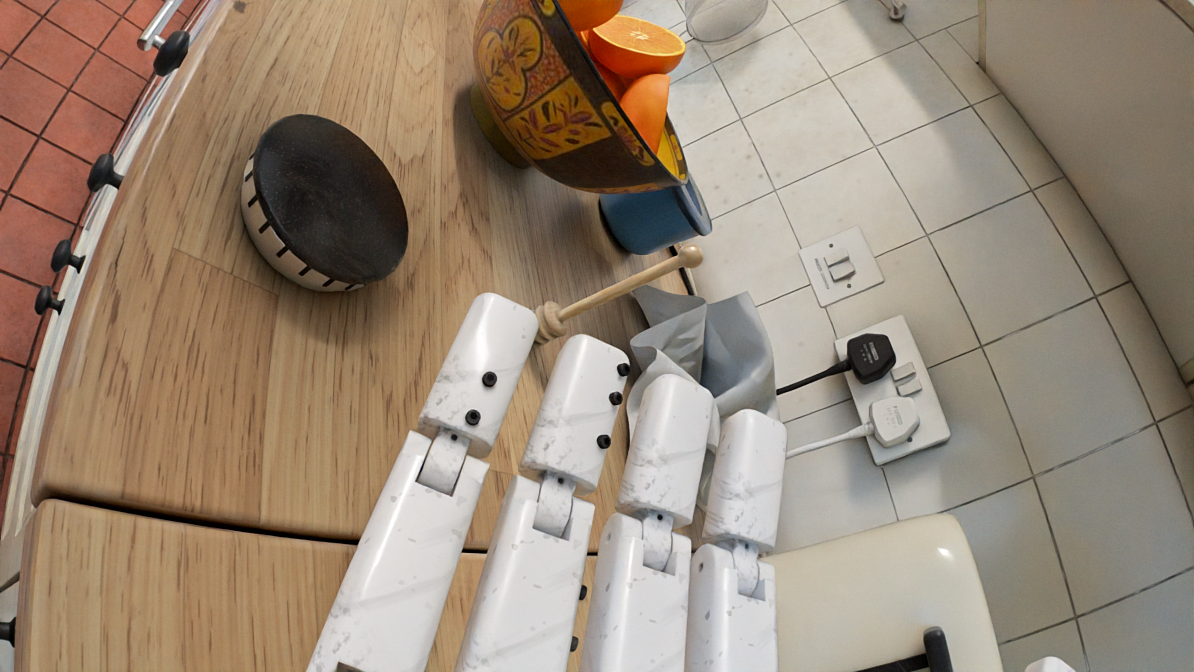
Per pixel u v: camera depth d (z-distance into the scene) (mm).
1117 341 438
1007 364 499
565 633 75
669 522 99
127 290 121
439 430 91
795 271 665
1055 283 491
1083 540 404
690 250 263
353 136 204
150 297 128
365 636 62
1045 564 417
